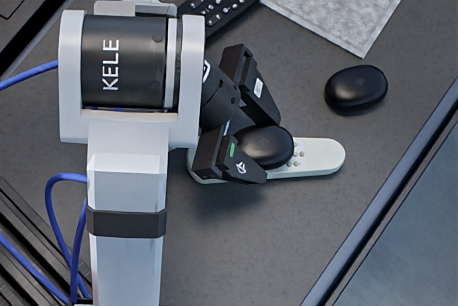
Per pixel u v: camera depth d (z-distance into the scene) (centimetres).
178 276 92.3
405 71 99.0
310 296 92.1
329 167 93.4
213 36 98.5
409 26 100.6
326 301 91.5
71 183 95.2
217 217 94.2
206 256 92.9
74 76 51.5
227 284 92.1
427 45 99.9
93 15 52.5
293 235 93.6
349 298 180.2
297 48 99.8
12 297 88.5
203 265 92.7
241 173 87.5
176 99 52.8
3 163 95.9
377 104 97.9
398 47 99.8
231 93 83.1
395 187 95.7
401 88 98.4
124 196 54.1
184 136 53.5
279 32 100.4
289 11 100.7
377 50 99.7
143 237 56.6
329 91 95.9
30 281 89.2
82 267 89.4
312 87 98.4
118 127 53.1
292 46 99.9
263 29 100.5
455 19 100.9
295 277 92.3
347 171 95.6
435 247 183.3
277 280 92.2
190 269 92.5
